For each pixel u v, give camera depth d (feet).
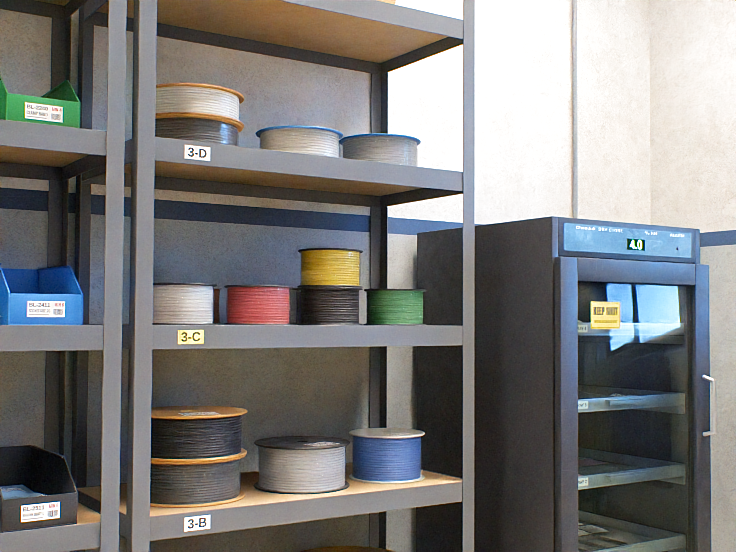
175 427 6.980
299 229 8.948
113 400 6.461
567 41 10.940
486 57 10.267
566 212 10.851
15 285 7.170
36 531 6.173
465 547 8.073
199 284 7.030
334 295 7.714
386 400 9.263
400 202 9.119
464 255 8.160
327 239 9.112
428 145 9.805
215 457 7.050
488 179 10.232
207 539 8.354
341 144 8.462
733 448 10.581
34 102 6.382
